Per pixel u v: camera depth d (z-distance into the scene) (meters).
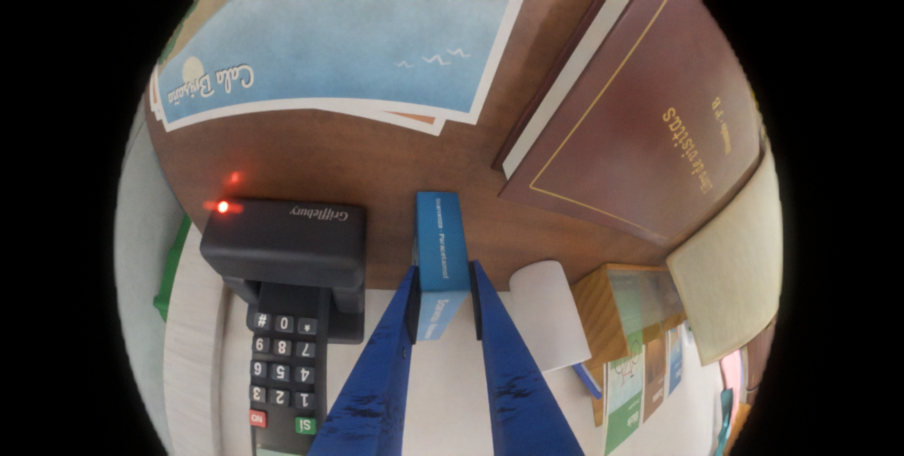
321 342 0.119
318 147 0.086
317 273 0.103
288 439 0.085
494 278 0.225
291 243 0.095
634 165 0.086
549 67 0.069
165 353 0.104
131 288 0.251
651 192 0.103
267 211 0.097
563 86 0.067
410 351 0.082
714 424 0.315
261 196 0.100
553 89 0.072
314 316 0.121
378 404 0.050
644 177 0.092
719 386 0.408
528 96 0.079
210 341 0.134
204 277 0.153
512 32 0.059
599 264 0.236
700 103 0.052
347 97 0.069
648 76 0.050
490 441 0.194
